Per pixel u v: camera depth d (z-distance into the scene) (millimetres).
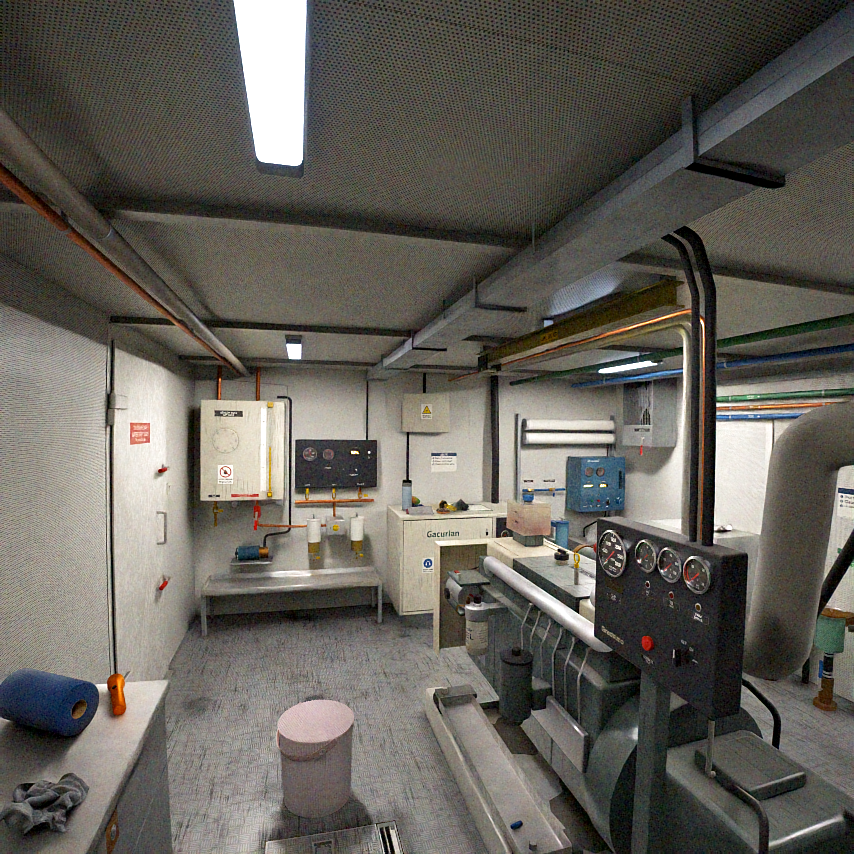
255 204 1051
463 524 3878
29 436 1485
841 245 1198
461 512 3990
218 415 3611
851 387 2731
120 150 822
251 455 3675
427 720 2585
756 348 2813
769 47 568
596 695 1449
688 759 1270
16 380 1407
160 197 1008
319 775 1881
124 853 958
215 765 2174
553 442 4616
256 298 1855
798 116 561
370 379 4051
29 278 1461
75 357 1803
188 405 3727
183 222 1054
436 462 4459
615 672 1470
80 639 1830
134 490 2436
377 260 1420
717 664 893
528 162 873
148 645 2627
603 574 1249
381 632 3725
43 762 967
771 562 1175
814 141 609
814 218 1051
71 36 558
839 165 827
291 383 4130
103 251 1324
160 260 1409
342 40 585
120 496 2238
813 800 1091
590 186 956
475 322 1813
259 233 1215
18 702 1047
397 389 4364
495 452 4471
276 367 4097
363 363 3732
